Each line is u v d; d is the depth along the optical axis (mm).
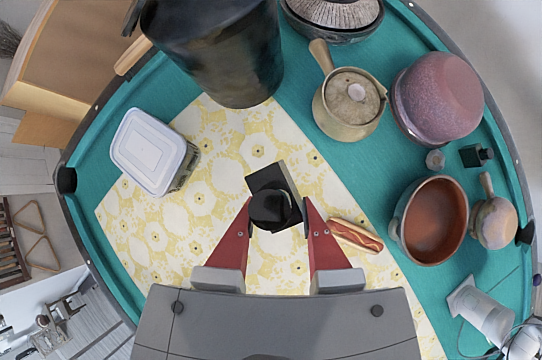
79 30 479
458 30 746
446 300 377
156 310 74
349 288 89
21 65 272
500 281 341
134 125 373
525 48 330
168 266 469
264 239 439
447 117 259
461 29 717
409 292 395
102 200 499
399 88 353
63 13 351
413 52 392
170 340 63
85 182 513
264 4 184
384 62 404
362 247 386
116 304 457
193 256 460
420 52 389
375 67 408
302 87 429
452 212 354
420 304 389
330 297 80
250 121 442
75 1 375
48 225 998
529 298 262
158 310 74
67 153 482
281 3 347
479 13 494
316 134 426
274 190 127
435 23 342
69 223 482
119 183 489
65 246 1070
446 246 339
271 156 437
